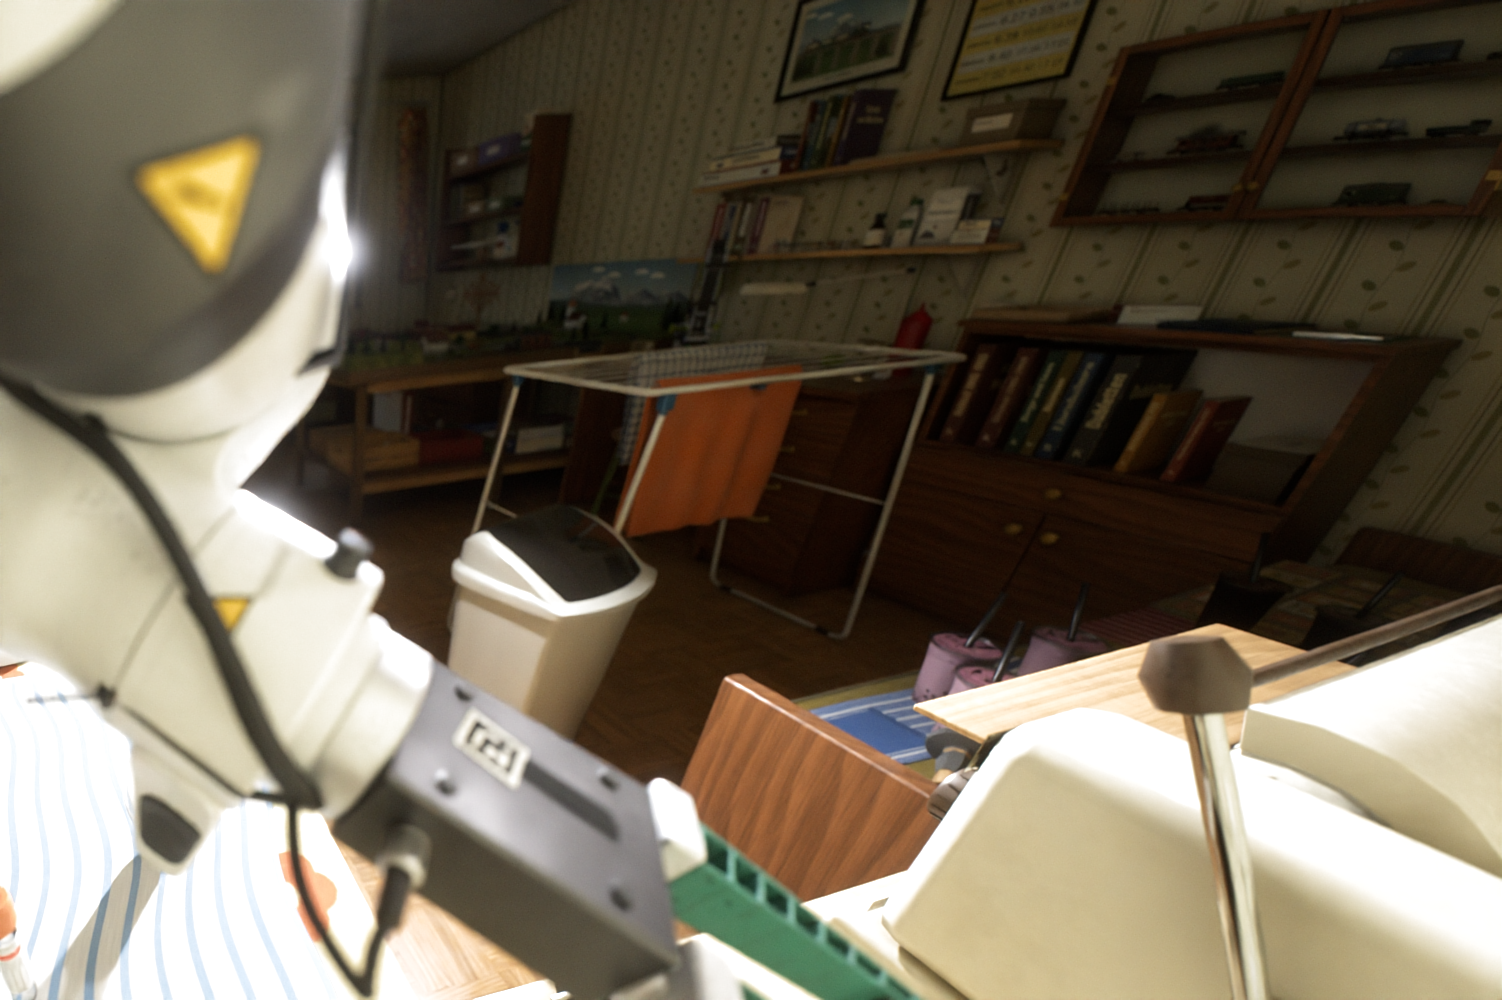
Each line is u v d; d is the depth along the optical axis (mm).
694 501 1578
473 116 4166
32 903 351
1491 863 226
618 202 3207
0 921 261
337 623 155
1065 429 1643
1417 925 211
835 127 2107
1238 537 1352
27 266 89
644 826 171
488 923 160
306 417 5359
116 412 152
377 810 160
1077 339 1734
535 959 158
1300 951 238
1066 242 1725
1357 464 1258
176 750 167
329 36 84
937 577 1953
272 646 153
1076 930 311
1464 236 1112
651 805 179
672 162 2883
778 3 2334
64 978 310
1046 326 1616
